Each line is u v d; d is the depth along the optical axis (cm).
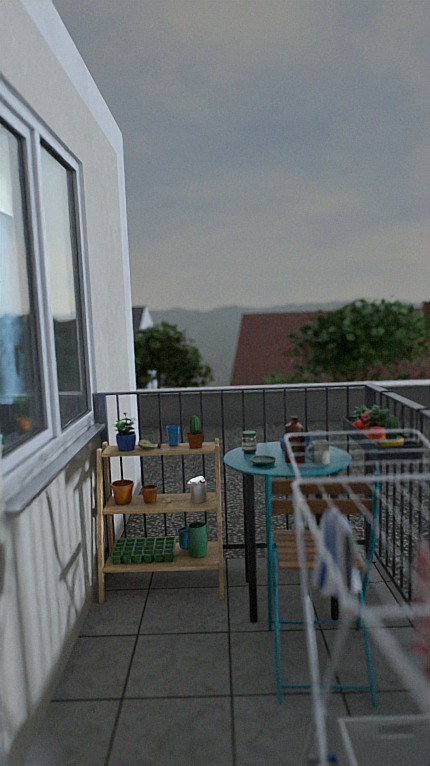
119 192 393.0
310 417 696.3
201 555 281.7
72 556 239.4
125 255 409.9
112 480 332.3
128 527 367.6
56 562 216.4
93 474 283.8
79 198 282.5
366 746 160.8
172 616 257.5
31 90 205.9
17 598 174.7
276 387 293.3
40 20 220.0
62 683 213.0
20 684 174.7
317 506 198.3
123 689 208.7
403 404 233.2
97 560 286.0
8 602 167.4
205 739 182.5
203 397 693.8
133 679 213.9
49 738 185.4
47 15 230.0
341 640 108.6
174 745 180.4
